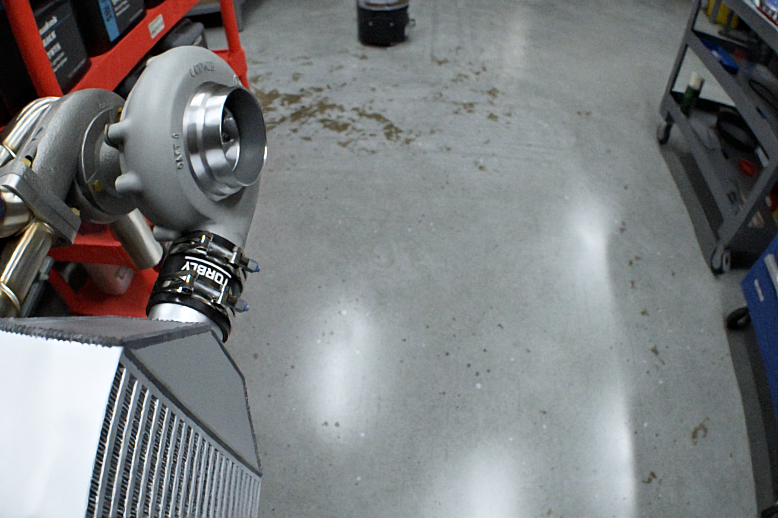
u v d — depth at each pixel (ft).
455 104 6.543
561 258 4.839
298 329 4.325
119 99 1.559
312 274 4.710
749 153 5.163
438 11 8.750
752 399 3.709
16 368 0.659
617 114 6.578
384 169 5.660
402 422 3.786
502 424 3.760
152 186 1.233
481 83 6.932
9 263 1.040
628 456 3.508
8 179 1.020
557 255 4.863
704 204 5.412
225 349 1.291
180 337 0.973
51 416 0.612
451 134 6.097
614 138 6.180
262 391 3.934
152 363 0.820
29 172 1.085
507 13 8.831
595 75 7.312
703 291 4.554
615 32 8.661
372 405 3.879
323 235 5.022
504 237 5.011
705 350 4.102
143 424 0.757
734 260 4.827
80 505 0.527
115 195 1.541
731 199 4.532
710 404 3.734
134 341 0.751
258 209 5.265
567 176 5.633
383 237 5.005
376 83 6.892
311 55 7.523
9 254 1.053
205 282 1.342
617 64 7.665
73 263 4.782
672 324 4.311
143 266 2.453
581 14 9.147
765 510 2.817
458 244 4.949
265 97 6.718
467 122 6.272
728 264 4.460
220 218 1.487
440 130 6.148
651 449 3.526
